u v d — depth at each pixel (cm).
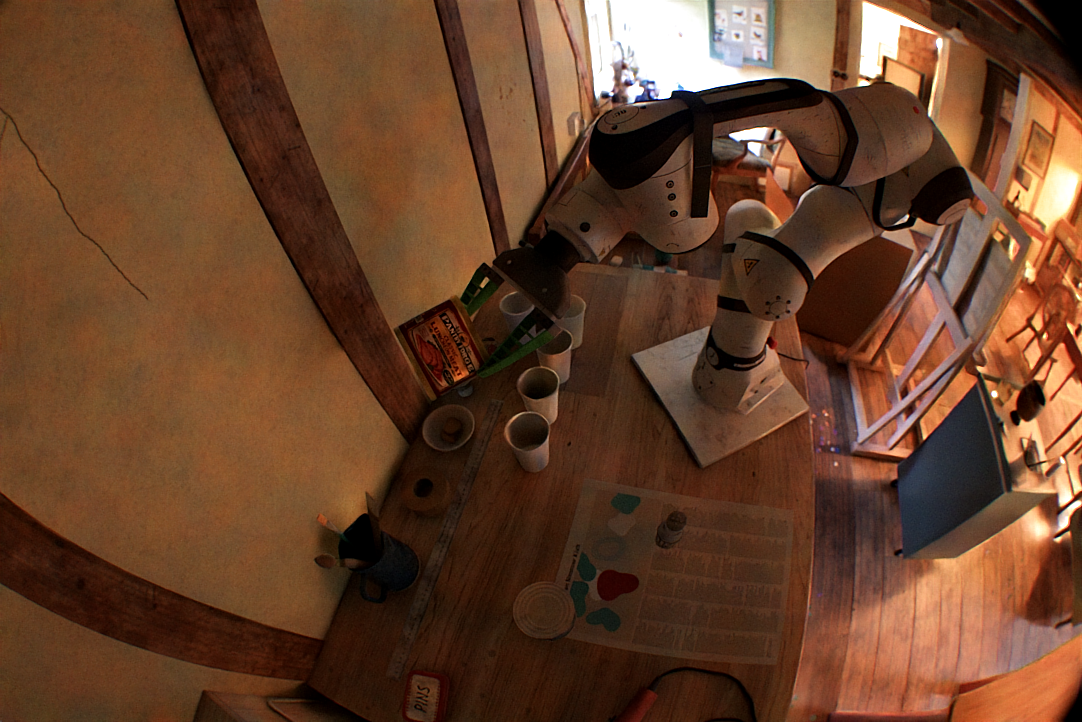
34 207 15.0
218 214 36.9
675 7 199.2
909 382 154.9
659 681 50.8
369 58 51.2
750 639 52.5
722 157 240.1
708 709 46.6
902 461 124.6
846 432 154.5
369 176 60.8
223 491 43.3
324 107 46.9
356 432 70.2
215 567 41.3
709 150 31.6
